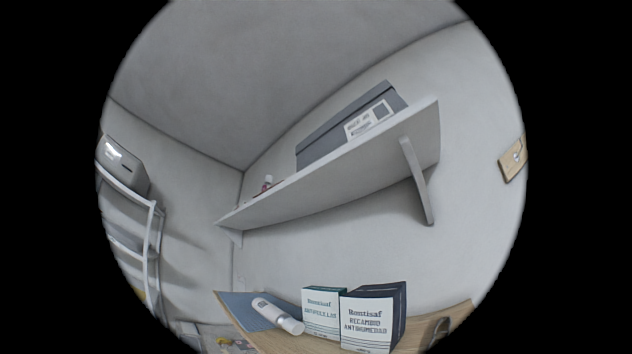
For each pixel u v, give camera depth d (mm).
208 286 683
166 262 513
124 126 440
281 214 567
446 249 195
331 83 771
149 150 713
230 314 223
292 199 427
